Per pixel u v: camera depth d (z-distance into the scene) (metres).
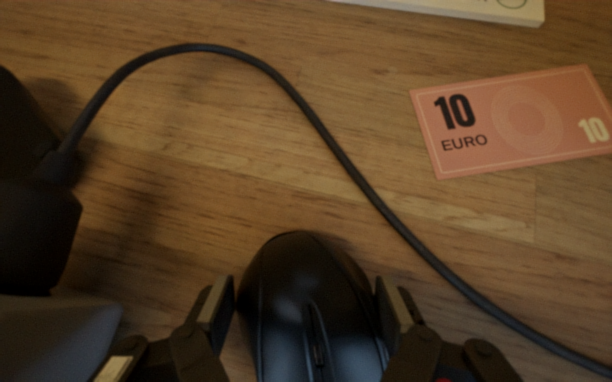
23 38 0.241
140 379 0.109
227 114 0.214
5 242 0.121
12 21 0.247
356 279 0.155
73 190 0.200
